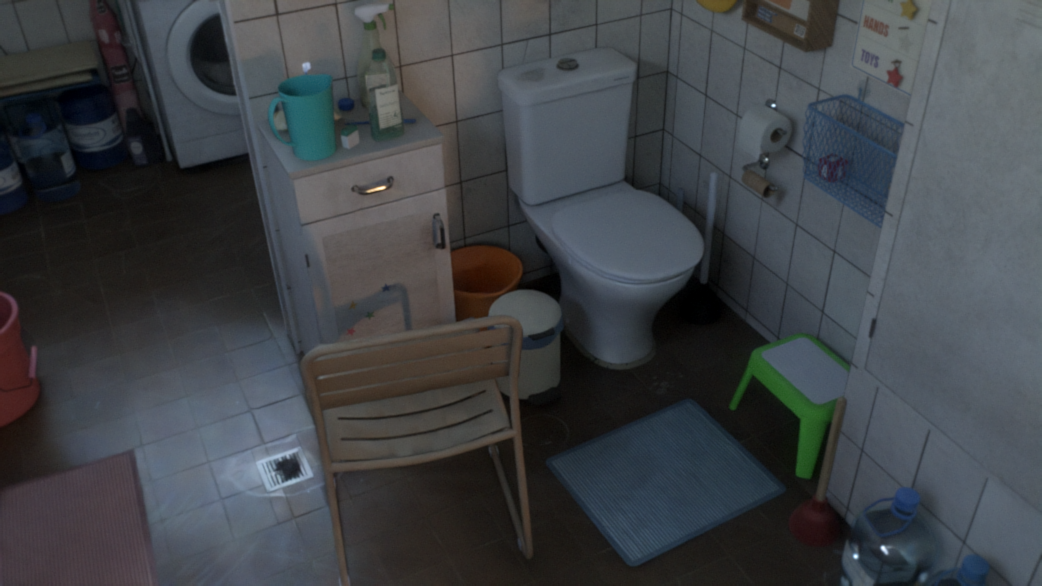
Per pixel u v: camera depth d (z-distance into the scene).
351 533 2.504
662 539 2.456
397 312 2.771
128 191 3.966
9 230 3.746
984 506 2.034
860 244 2.570
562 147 2.910
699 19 2.934
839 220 2.618
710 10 2.790
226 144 4.051
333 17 2.582
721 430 2.763
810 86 2.574
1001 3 1.659
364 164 2.478
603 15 2.951
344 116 2.639
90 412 2.900
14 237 3.704
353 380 1.981
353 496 2.607
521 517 2.531
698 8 2.923
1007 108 1.706
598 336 2.979
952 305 1.951
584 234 2.784
